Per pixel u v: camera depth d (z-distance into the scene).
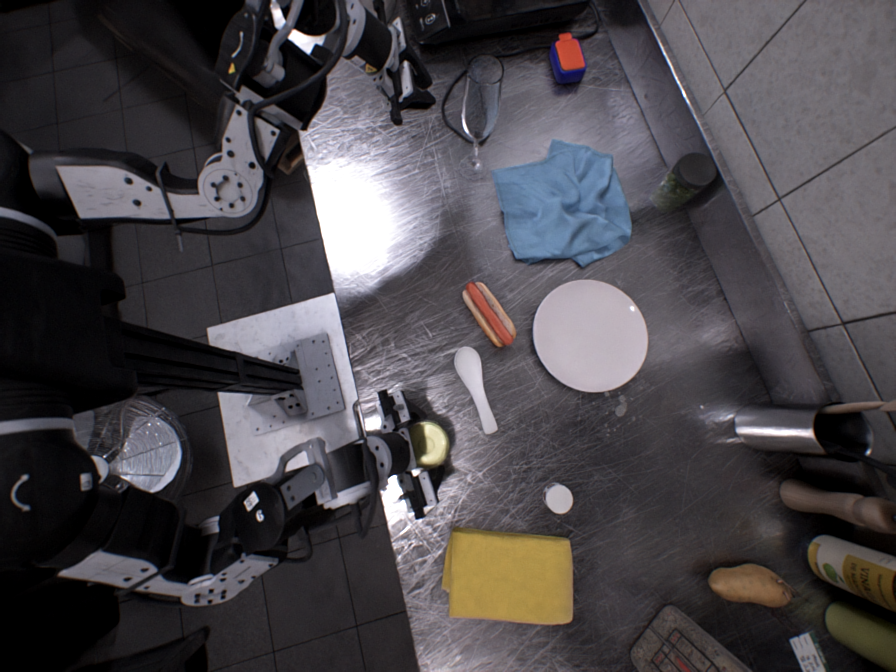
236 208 0.429
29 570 1.086
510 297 0.676
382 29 0.430
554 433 0.628
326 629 1.316
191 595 0.414
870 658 0.514
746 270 0.620
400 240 0.699
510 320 0.637
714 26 0.584
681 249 0.696
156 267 1.591
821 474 0.585
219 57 0.386
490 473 0.614
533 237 0.693
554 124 0.751
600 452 0.622
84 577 0.351
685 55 0.648
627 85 0.770
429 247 0.696
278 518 0.373
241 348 1.041
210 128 1.731
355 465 0.387
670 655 0.505
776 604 0.538
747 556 0.590
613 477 0.614
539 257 0.676
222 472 1.422
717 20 0.577
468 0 0.737
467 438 0.626
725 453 0.622
